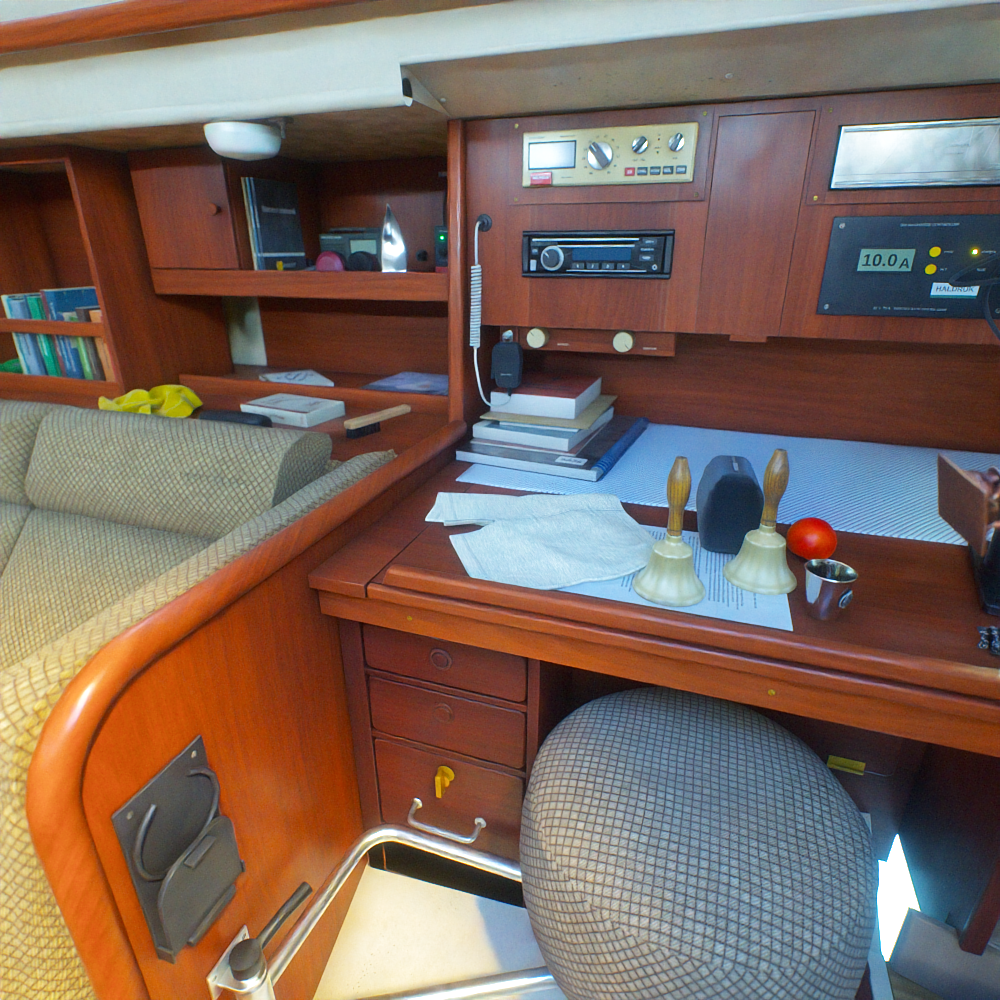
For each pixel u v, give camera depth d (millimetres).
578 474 1023
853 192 858
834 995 540
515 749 787
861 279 892
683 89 836
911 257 862
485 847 876
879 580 719
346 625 807
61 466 1038
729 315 971
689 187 922
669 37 709
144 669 528
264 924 743
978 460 1111
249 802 686
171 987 606
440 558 772
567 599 638
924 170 814
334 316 1661
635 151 904
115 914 518
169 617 540
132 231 1359
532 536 807
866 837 620
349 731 884
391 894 952
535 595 647
